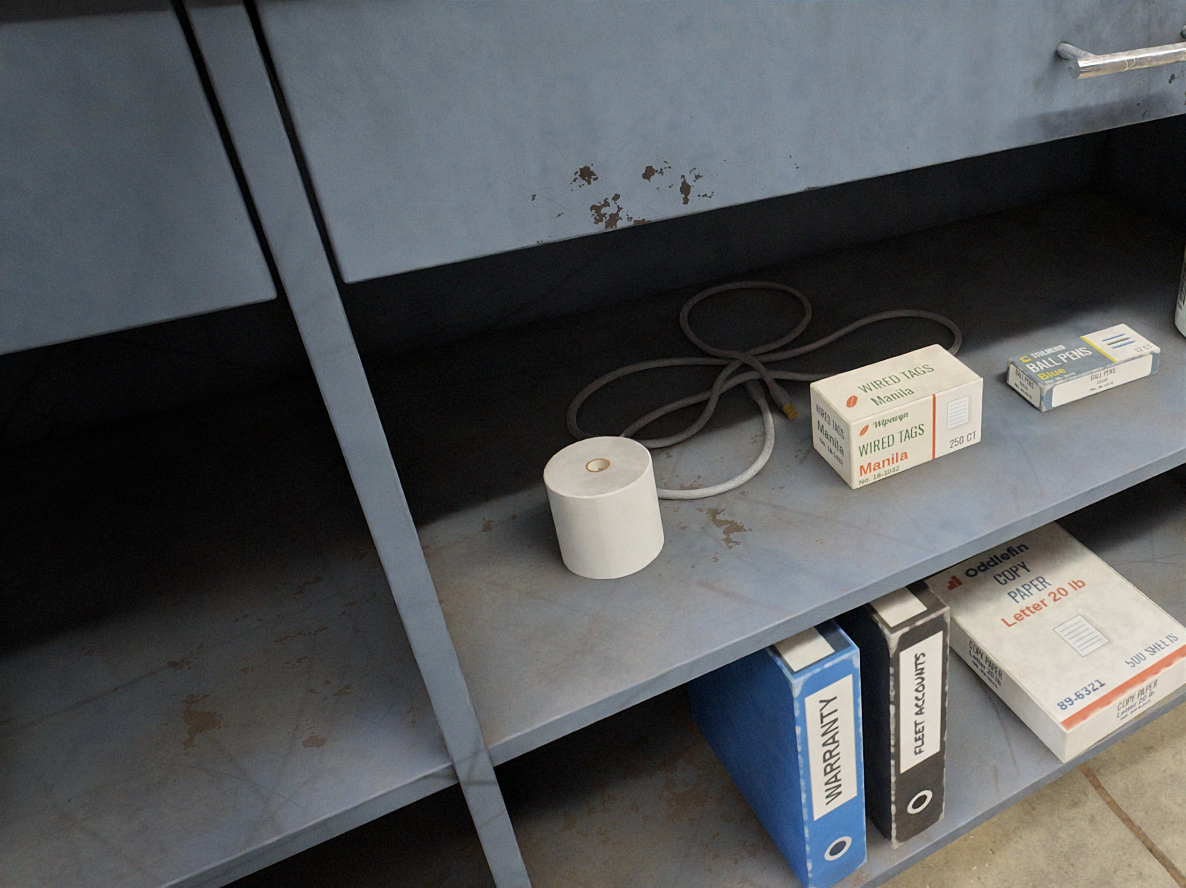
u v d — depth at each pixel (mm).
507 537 845
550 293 1122
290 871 1001
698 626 778
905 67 624
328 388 516
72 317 443
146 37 415
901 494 919
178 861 605
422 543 834
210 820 628
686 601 798
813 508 897
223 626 752
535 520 864
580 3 503
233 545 820
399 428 956
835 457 930
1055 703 1158
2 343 433
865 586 825
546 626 769
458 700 645
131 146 428
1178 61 694
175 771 653
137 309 455
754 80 572
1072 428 1017
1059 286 1262
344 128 469
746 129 582
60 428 918
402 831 1042
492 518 863
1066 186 1493
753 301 1189
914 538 872
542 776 1103
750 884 1017
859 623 941
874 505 905
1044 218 1425
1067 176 1485
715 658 764
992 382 1077
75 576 784
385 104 474
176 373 951
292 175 466
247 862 617
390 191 492
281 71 446
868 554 853
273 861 627
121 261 444
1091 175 1512
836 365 1087
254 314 966
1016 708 1199
